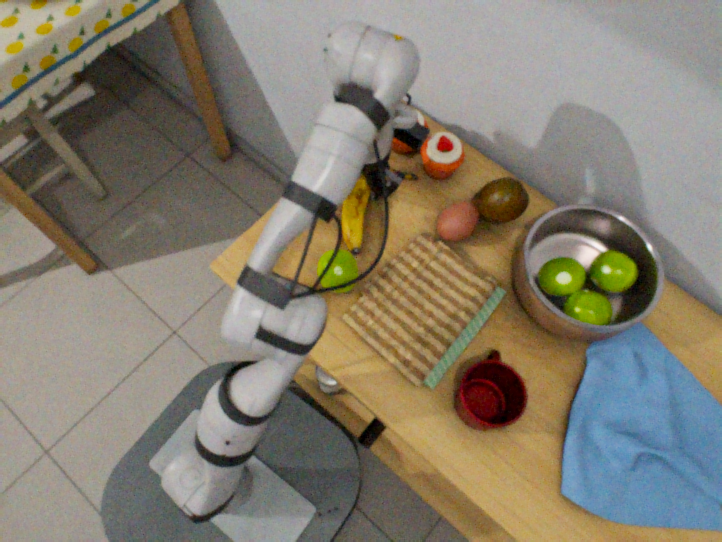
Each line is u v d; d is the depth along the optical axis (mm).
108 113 1921
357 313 830
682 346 823
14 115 1106
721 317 844
